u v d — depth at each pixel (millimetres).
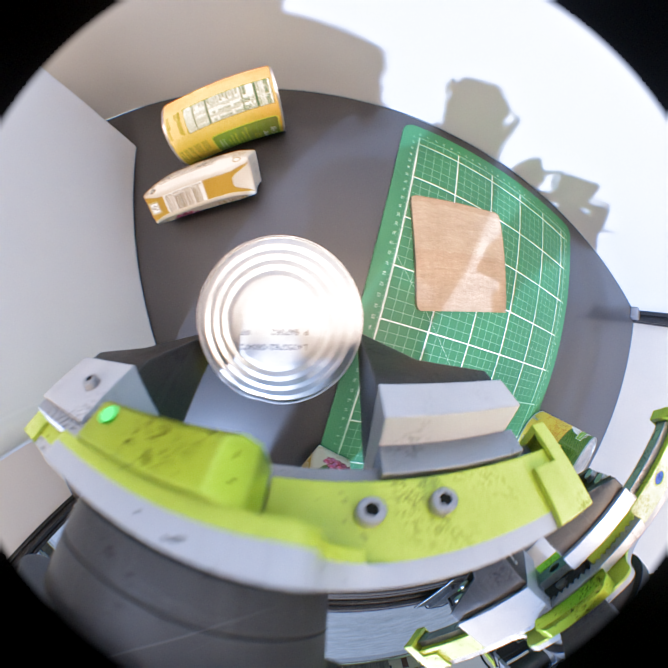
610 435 262
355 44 90
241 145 171
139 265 178
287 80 147
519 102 89
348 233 191
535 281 207
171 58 73
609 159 62
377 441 51
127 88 87
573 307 219
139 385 57
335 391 206
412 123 178
